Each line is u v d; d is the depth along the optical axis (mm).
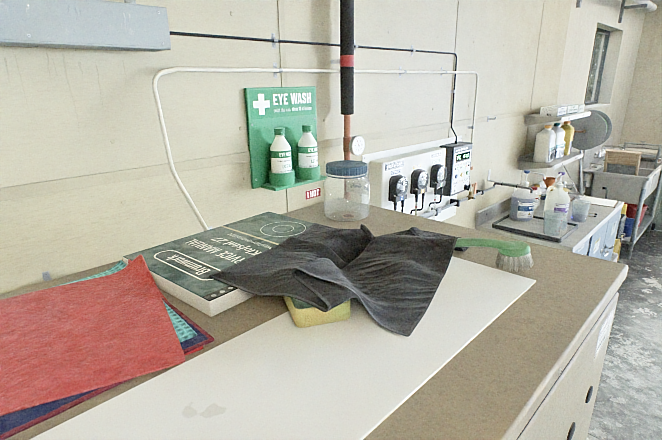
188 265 583
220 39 1305
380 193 1945
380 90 1910
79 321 474
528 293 541
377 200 1967
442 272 593
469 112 2555
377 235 751
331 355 419
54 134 1044
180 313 497
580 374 533
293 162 1606
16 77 967
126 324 467
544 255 656
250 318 492
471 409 352
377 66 1861
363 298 479
